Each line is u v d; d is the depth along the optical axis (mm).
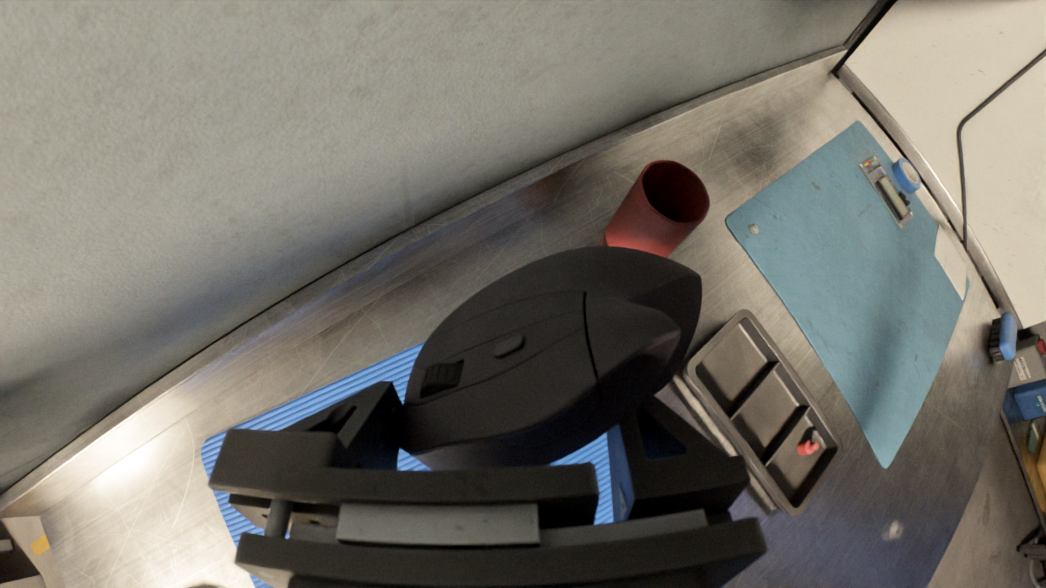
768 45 423
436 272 382
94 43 84
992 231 503
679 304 153
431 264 373
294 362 336
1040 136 360
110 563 236
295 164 202
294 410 318
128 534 252
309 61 156
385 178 263
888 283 467
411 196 299
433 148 267
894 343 435
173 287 206
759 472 337
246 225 213
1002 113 404
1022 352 1191
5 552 685
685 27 301
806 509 350
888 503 362
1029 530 1280
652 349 90
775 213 467
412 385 138
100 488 259
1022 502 1338
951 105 482
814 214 481
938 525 358
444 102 235
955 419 416
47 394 175
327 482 81
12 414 158
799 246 456
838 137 555
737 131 510
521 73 251
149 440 287
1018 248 464
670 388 376
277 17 128
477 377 112
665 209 404
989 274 536
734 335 399
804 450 357
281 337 308
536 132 325
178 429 296
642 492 101
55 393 181
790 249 452
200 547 265
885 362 423
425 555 70
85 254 141
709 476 102
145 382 252
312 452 87
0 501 182
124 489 265
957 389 434
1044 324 1292
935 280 494
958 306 488
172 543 260
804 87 589
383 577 66
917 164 597
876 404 401
